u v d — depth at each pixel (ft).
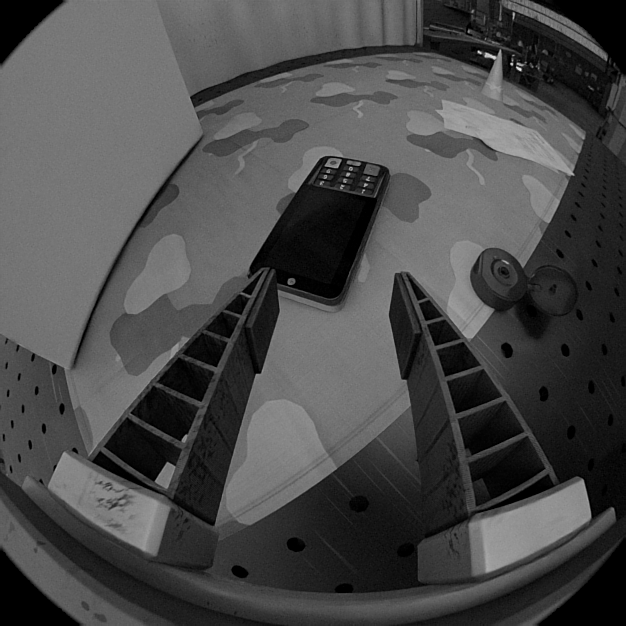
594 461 0.350
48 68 0.235
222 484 0.168
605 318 0.528
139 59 0.550
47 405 0.610
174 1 0.844
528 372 0.523
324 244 0.661
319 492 0.480
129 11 0.343
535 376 0.515
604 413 0.403
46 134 0.366
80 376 0.648
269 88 1.447
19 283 0.416
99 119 0.534
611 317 0.534
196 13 1.041
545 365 0.520
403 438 0.512
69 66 0.303
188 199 0.929
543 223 0.719
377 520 0.435
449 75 1.529
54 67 0.253
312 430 0.541
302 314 0.663
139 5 0.356
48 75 0.252
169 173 0.979
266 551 0.420
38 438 0.550
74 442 0.550
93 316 0.744
